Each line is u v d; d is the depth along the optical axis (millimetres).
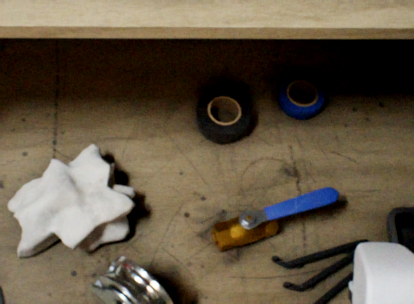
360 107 898
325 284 760
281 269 764
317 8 629
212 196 802
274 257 754
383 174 847
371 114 894
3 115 826
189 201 795
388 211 820
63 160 803
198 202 795
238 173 823
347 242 791
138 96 865
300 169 836
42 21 582
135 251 754
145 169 810
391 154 864
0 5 586
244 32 614
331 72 923
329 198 767
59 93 853
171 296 732
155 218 778
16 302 709
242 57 919
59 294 719
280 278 758
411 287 451
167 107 861
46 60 877
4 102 836
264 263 765
